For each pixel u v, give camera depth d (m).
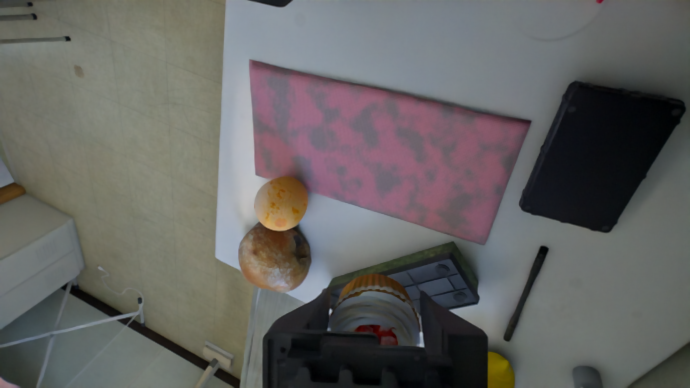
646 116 0.265
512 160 0.332
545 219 0.350
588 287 0.367
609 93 0.267
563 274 0.370
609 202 0.303
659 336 0.364
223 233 0.538
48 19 1.706
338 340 0.183
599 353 0.399
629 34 0.263
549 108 0.304
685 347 0.404
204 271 2.212
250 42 0.376
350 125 0.375
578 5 0.266
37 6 1.693
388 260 0.446
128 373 2.577
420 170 0.371
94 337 2.720
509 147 0.328
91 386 2.463
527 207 0.331
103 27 1.608
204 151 1.739
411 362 0.171
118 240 2.408
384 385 0.167
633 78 0.274
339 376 0.169
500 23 0.289
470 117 0.328
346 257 0.470
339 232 0.454
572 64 0.284
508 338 0.425
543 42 0.284
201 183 1.852
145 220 2.186
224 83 0.412
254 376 0.896
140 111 1.769
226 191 0.493
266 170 0.446
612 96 0.267
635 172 0.285
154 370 2.631
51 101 1.982
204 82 1.548
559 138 0.293
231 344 2.509
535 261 0.368
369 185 0.402
